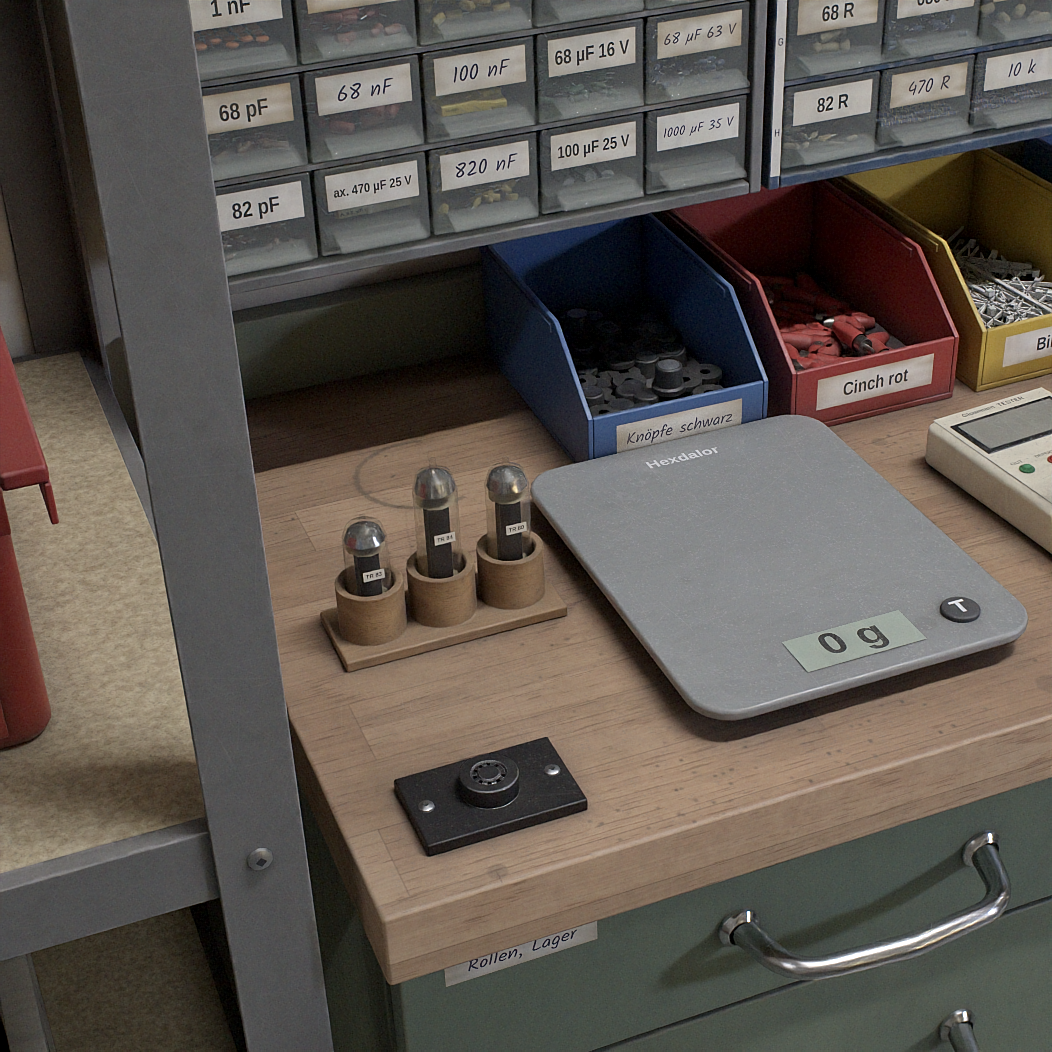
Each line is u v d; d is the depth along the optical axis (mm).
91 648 770
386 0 828
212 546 607
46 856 663
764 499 910
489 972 772
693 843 743
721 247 1113
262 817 675
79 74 513
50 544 840
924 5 935
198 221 548
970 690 804
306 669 835
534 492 924
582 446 959
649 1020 829
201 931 1181
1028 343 1026
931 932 804
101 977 1149
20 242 972
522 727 794
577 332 1045
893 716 791
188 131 533
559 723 796
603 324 1067
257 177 850
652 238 1074
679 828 737
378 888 714
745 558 866
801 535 881
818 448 950
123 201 536
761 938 803
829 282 1126
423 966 721
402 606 839
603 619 859
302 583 894
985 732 780
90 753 712
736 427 971
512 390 1052
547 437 1005
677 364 989
